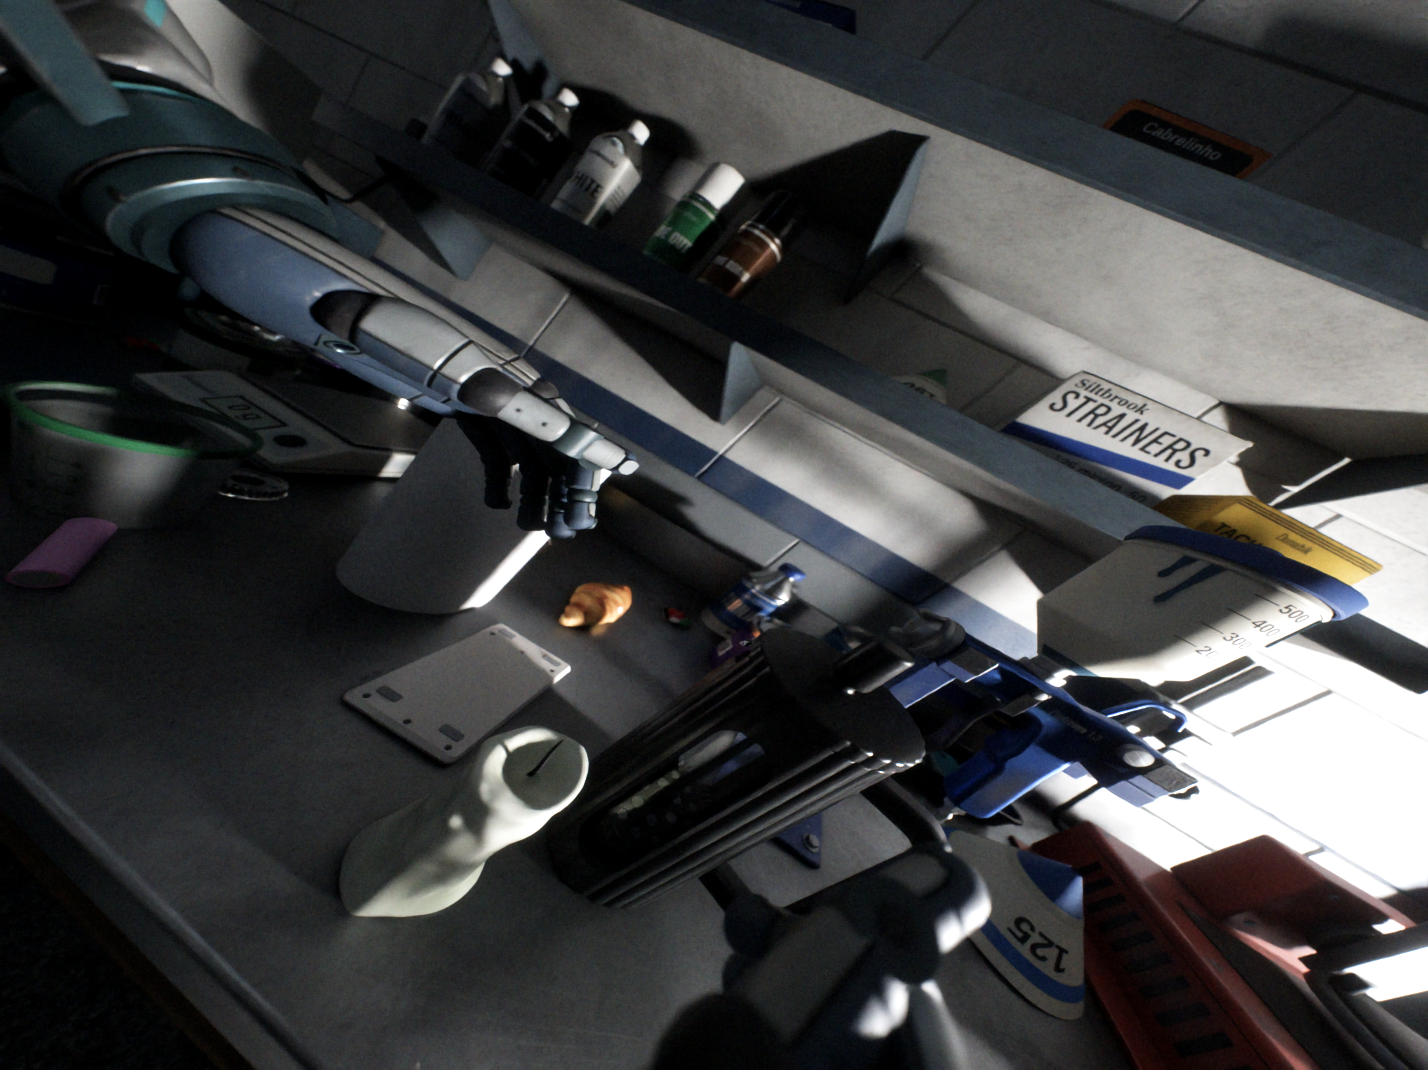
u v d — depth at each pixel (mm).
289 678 236
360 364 168
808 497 643
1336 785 529
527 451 209
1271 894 391
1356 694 509
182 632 229
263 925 153
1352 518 487
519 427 157
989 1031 259
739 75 425
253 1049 139
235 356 467
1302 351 382
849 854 333
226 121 110
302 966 149
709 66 434
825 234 579
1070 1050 276
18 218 381
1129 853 443
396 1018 149
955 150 378
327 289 126
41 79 88
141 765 174
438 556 301
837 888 81
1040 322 532
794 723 169
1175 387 507
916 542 613
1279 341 385
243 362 474
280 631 259
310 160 784
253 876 162
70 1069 466
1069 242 404
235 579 276
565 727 304
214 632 238
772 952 68
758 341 416
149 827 160
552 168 540
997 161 367
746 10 373
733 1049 52
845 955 65
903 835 390
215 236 115
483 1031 157
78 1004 501
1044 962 307
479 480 274
